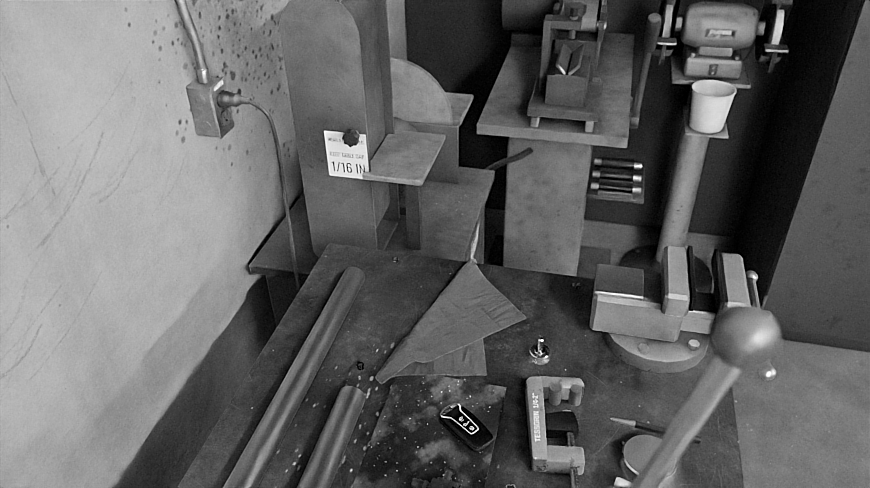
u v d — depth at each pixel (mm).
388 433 960
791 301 2234
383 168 1415
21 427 1021
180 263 1371
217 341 1553
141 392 1299
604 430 960
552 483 895
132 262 1225
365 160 1389
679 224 2454
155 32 1207
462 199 1762
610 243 2814
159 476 1393
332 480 886
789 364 2265
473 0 2526
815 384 2194
